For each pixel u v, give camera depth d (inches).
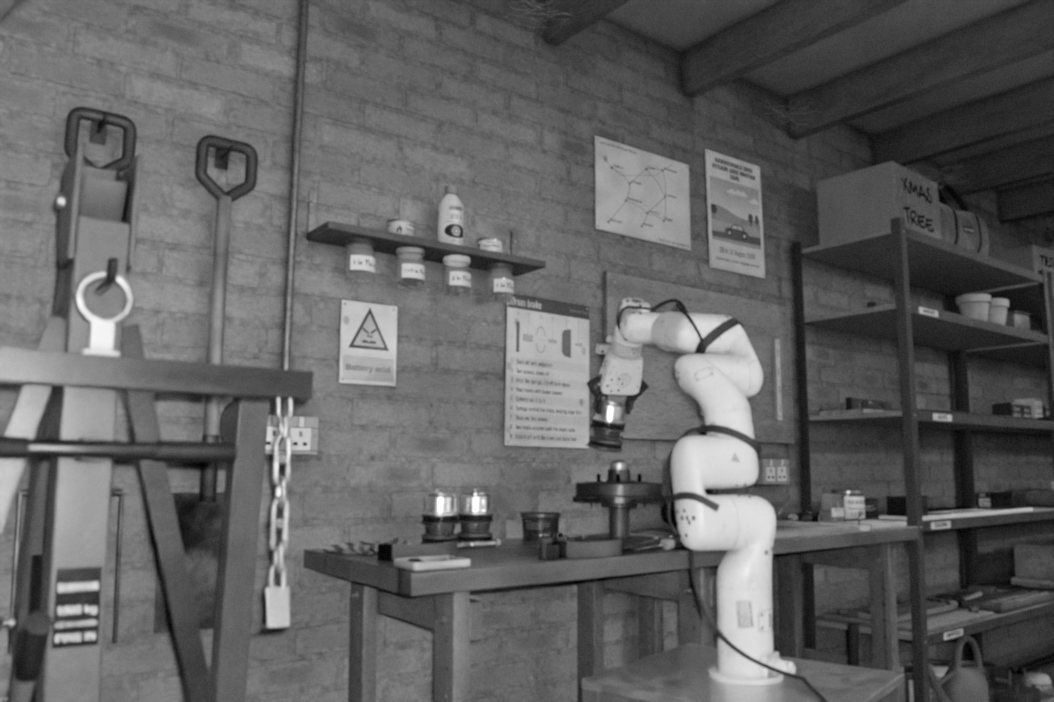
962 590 138.80
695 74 110.62
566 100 99.46
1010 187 165.59
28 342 63.17
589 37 102.98
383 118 84.17
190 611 44.61
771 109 124.17
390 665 78.14
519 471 89.47
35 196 64.52
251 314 73.95
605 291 99.11
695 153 112.61
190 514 67.17
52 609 40.29
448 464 84.30
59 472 41.19
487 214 90.72
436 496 76.79
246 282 73.99
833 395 125.60
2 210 63.02
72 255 42.62
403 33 86.79
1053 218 180.77
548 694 88.51
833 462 123.83
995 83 120.50
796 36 97.75
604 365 81.73
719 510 56.08
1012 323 132.45
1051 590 138.68
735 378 62.86
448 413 85.00
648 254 104.97
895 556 99.64
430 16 89.07
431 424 83.73
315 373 76.94
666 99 110.22
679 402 104.21
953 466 145.51
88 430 42.20
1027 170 141.77
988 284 140.47
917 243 115.24
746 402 60.08
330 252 79.14
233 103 74.99
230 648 59.69
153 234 69.61
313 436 74.46
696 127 113.28
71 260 43.17
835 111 119.87
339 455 77.52
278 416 46.14
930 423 125.07
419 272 79.88
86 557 41.48
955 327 123.33
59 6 66.92
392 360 81.54
